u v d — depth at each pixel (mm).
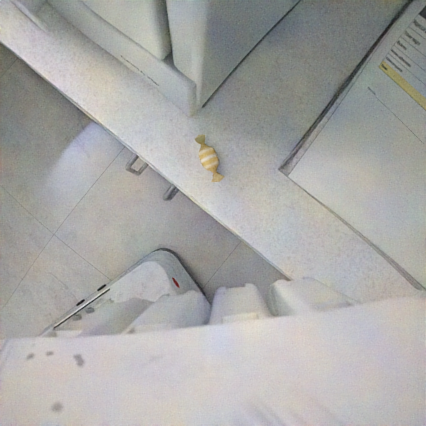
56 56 263
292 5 257
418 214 281
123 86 270
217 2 121
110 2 151
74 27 263
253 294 79
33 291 943
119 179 954
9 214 928
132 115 271
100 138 945
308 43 282
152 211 966
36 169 931
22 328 943
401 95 275
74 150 940
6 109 914
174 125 275
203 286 988
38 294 945
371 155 274
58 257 947
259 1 168
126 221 960
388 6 287
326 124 270
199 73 186
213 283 990
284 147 283
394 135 276
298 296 70
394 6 288
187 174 277
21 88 916
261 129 281
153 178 963
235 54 225
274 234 286
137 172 603
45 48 262
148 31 155
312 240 289
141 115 272
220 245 988
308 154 269
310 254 289
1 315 935
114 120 270
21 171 927
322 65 284
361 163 274
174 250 976
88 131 941
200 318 89
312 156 269
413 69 276
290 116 283
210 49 166
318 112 285
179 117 275
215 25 143
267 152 282
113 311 80
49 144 932
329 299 64
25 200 931
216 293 91
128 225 961
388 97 274
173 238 974
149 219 966
